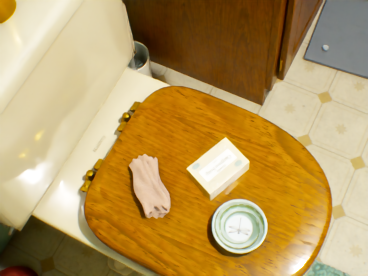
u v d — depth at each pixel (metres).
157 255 0.984
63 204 1.090
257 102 1.608
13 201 0.992
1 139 0.873
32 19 0.853
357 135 1.548
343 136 1.550
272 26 1.289
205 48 1.504
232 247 0.967
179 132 1.089
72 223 1.071
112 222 1.016
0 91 0.806
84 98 1.082
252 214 0.994
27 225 1.501
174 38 1.538
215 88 1.650
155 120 1.104
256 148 1.063
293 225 0.991
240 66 1.494
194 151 1.069
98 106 1.156
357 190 1.476
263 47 1.373
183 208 1.019
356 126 1.561
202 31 1.444
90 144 1.145
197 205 1.020
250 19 1.307
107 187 1.047
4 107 0.825
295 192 1.019
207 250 0.982
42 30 0.847
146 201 1.007
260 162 1.050
